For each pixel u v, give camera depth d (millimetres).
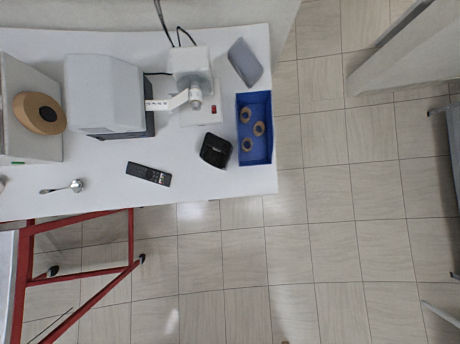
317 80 1604
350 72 1607
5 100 562
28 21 726
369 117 1588
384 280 1525
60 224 823
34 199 707
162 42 737
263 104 722
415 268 1531
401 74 1342
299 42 1620
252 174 713
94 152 716
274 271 1525
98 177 711
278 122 1586
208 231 1540
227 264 1527
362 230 1543
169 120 723
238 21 739
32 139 614
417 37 1071
